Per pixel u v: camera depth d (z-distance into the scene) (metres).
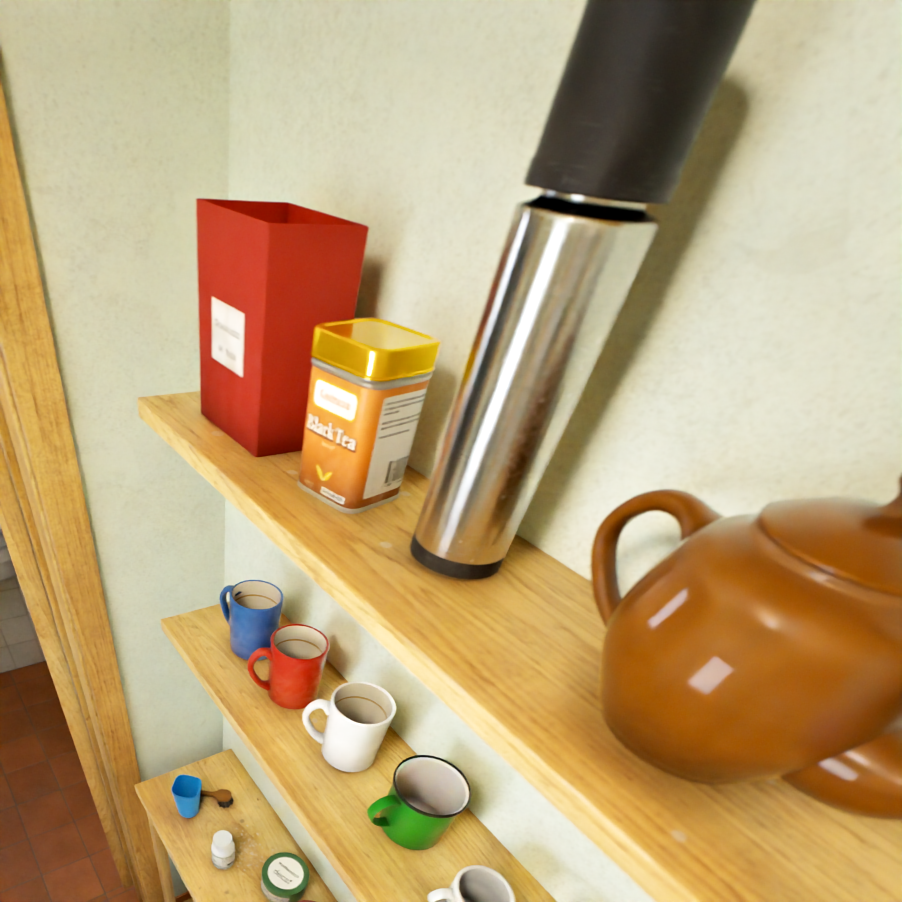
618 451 0.375
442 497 0.372
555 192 0.260
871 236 0.252
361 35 0.422
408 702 0.680
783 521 0.226
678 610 0.246
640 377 0.348
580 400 0.383
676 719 0.256
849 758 0.233
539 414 0.315
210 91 0.555
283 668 0.678
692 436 0.336
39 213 0.556
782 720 0.228
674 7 0.207
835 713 0.220
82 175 0.552
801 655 0.215
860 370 0.269
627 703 0.279
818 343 0.278
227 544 0.961
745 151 0.275
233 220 0.422
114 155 0.553
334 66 0.451
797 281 0.276
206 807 1.256
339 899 1.123
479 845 0.621
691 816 0.280
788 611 0.215
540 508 0.438
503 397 0.313
